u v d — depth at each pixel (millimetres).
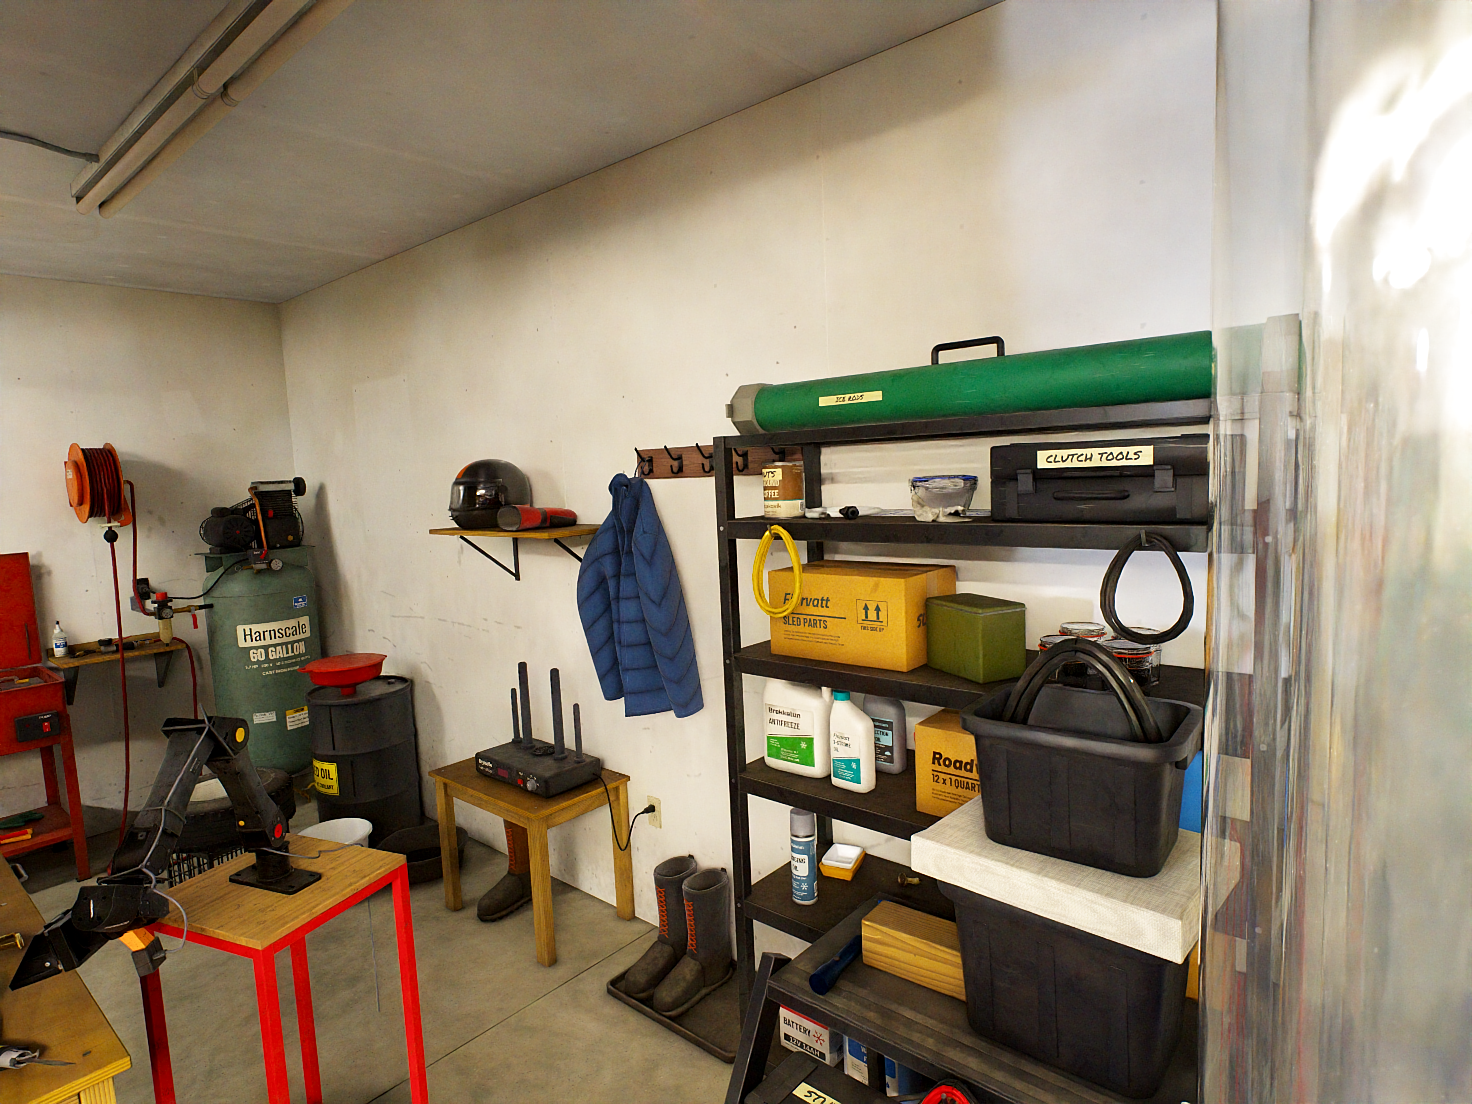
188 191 2880
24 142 2380
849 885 2226
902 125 2103
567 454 3139
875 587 1878
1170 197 1729
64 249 3488
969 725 1297
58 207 2980
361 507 4306
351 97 2236
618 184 2799
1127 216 1786
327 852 1838
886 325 2195
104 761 4182
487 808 3038
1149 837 1181
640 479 2741
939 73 2025
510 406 3345
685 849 2946
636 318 2813
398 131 2466
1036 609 2013
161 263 3769
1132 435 1828
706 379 2635
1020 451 1593
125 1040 2588
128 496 4216
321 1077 2387
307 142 2515
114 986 2875
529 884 3307
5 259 3594
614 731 3136
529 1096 2277
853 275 2244
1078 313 1874
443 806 3229
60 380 3995
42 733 3517
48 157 2538
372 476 4189
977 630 1717
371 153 2621
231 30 1796
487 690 3696
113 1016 2710
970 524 1645
